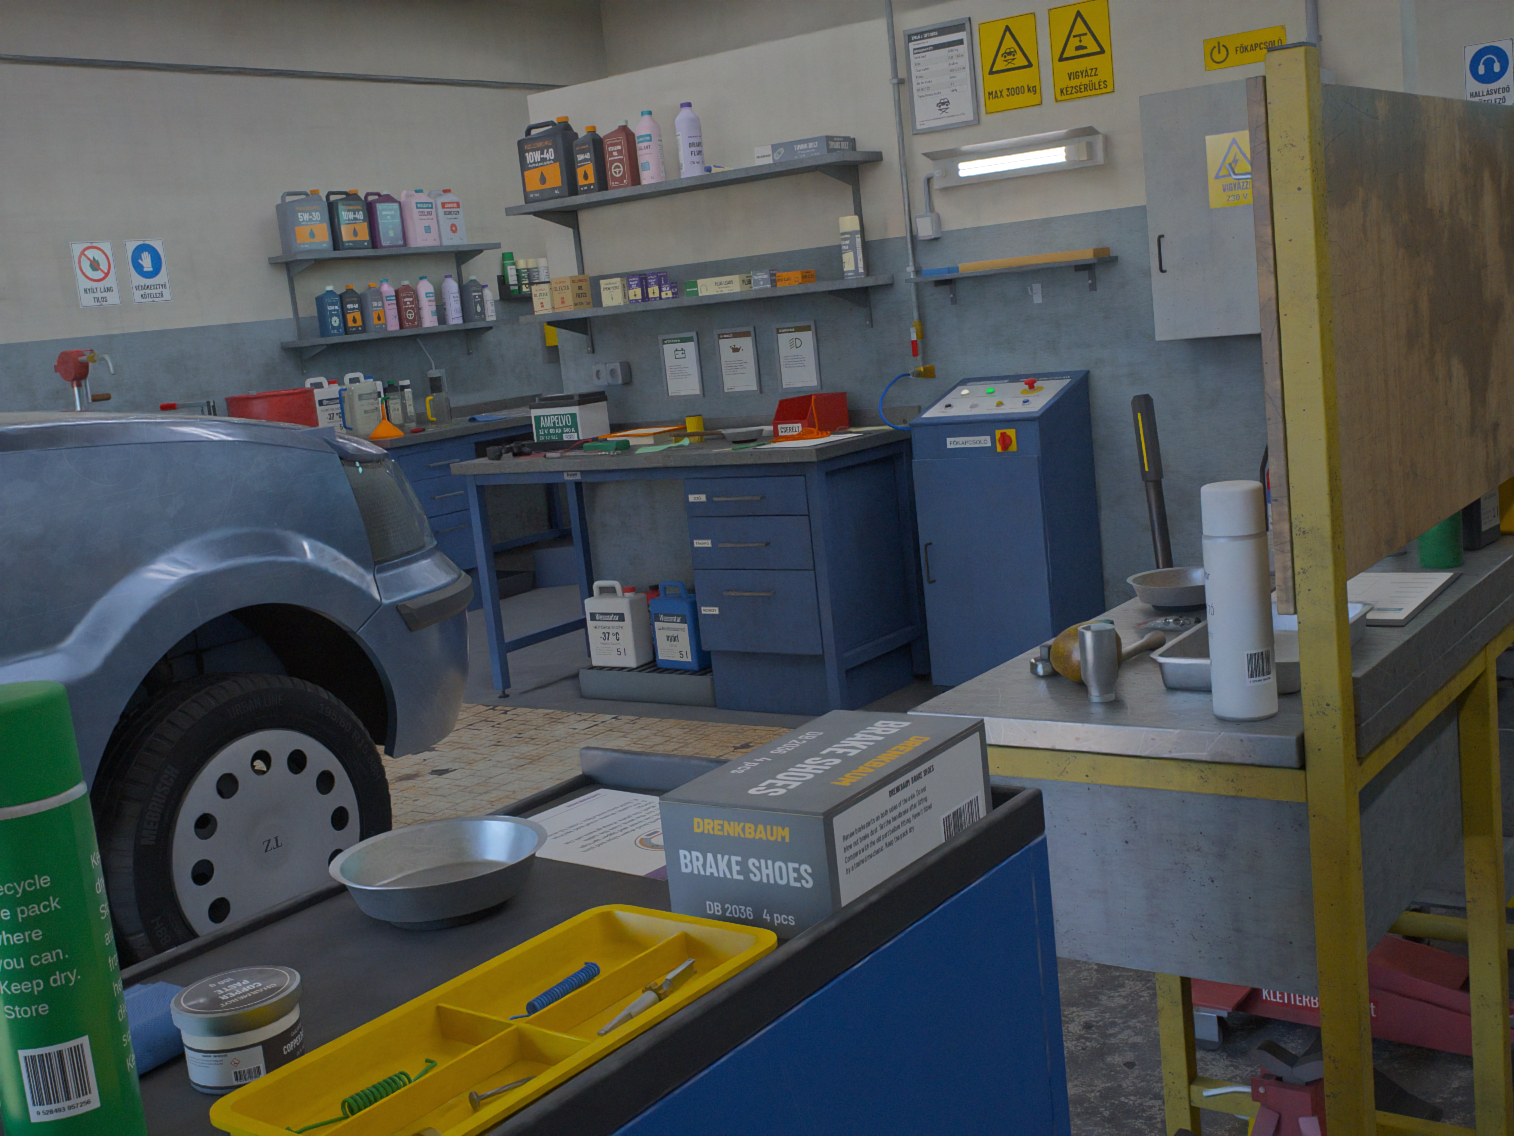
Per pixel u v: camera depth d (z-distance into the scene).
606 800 1.394
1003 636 5.188
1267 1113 2.238
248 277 7.918
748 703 5.626
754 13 9.275
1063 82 5.152
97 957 0.830
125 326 7.400
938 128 5.421
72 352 6.467
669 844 1.092
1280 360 1.630
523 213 6.230
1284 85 1.577
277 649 3.444
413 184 8.735
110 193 7.337
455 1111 0.863
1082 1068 2.874
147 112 7.481
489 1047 0.893
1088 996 3.154
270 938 1.154
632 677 5.930
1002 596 5.163
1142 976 3.218
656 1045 0.859
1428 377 2.051
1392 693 1.775
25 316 7.026
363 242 8.242
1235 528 1.717
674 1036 0.870
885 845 1.082
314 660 3.403
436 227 8.602
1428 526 2.055
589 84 6.230
